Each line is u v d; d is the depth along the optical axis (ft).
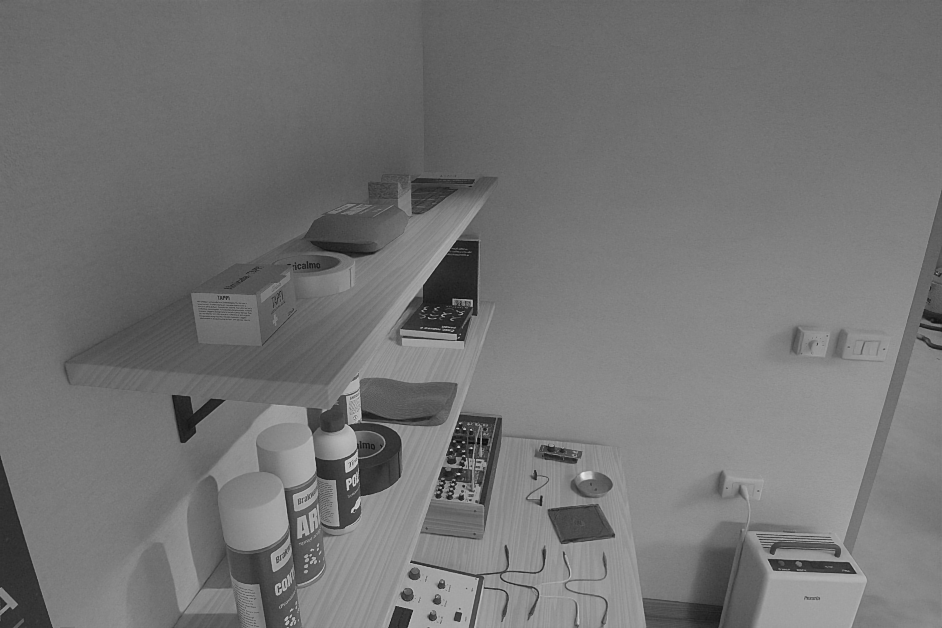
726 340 6.019
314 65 3.172
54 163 1.561
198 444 2.321
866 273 5.594
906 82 5.010
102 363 1.621
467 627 3.941
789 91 5.177
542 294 6.144
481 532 4.860
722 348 6.053
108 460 1.831
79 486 1.716
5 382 1.453
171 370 1.588
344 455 2.551
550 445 5.983
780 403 6.158
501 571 4.544
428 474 3.131
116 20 1.741
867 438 6.145
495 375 6.533
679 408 6.345
